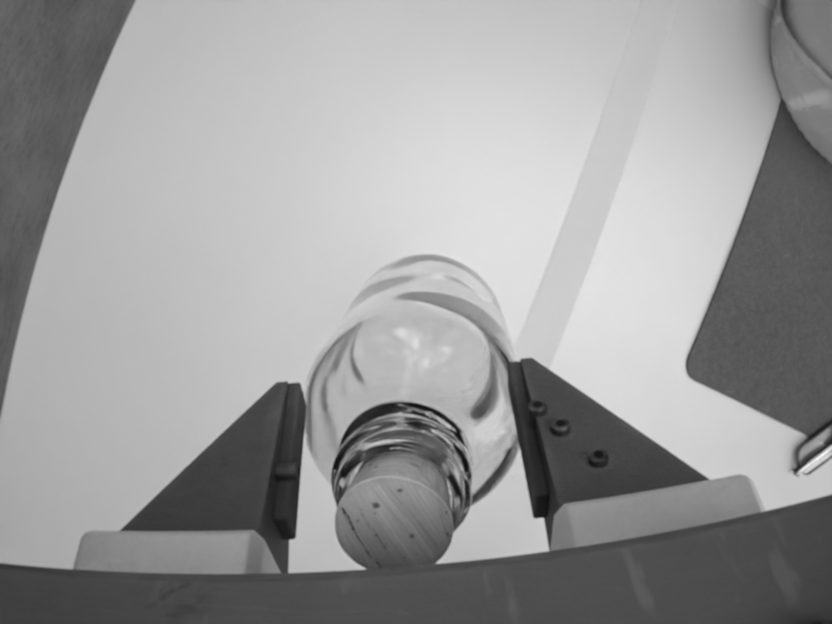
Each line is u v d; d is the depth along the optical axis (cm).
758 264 42.9
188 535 7.6
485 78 40.8
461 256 41.7
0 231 56.2
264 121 40.0
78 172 39.3
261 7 39.2
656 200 42.3
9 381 40.2
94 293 40.2
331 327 41.6
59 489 41.2
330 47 39.8
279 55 39.7
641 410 43.6
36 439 40.8
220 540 7.5
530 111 41.2
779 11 38.6
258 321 41.2
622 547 5.1
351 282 41.4
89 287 40.1
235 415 41.7
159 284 40.5
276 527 8.7
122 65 38.9
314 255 41.1
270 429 9.6
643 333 43.1
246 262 40.8
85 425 41.0
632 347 43.1
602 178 41.9
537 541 44.0
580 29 40.8
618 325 42.9
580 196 41.9
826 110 37.2
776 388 44.0
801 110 40.2
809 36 35.7
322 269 41.2
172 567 7.2
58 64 55.0
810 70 36.3
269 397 10.2
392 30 40.0
